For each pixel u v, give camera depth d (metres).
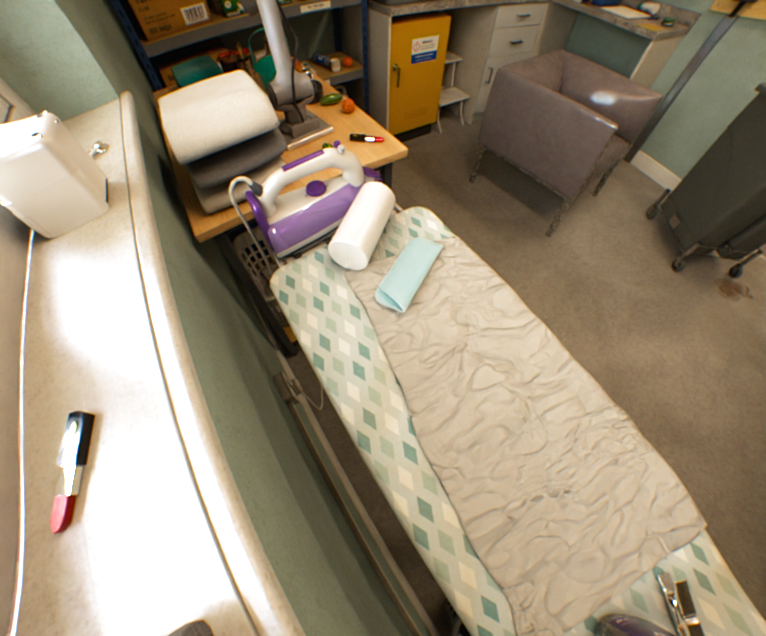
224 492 0.218
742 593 0.311
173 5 1.065
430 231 0.589
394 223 0.598
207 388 0.353
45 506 0.202
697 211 1.521
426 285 0.527
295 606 0.247
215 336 0.506
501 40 1.857
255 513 0.292
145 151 0.604
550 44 2.082
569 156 1.396
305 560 0.339
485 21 1.775
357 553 0.622
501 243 1.766
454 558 0.342
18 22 0.404
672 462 1.187
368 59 1.751
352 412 0.426
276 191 0.499
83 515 0.201
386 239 0.578
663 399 1.324
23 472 0.213
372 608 0.466
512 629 0.303
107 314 0.290
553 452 0.399
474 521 0.360
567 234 1.816
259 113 0.561
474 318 0.497
